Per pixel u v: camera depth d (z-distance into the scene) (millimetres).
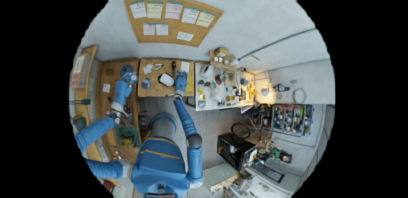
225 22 411
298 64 692
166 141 781
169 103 1772
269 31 388
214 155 2212
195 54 898
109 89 619
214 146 2212
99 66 477
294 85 818
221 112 2312
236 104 1336
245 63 1106
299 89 730
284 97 1006
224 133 2355
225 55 769
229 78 1272
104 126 210
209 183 1435
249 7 245
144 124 1382
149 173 338
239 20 371
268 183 1099
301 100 704
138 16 249
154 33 448
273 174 1328
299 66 682
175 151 716
